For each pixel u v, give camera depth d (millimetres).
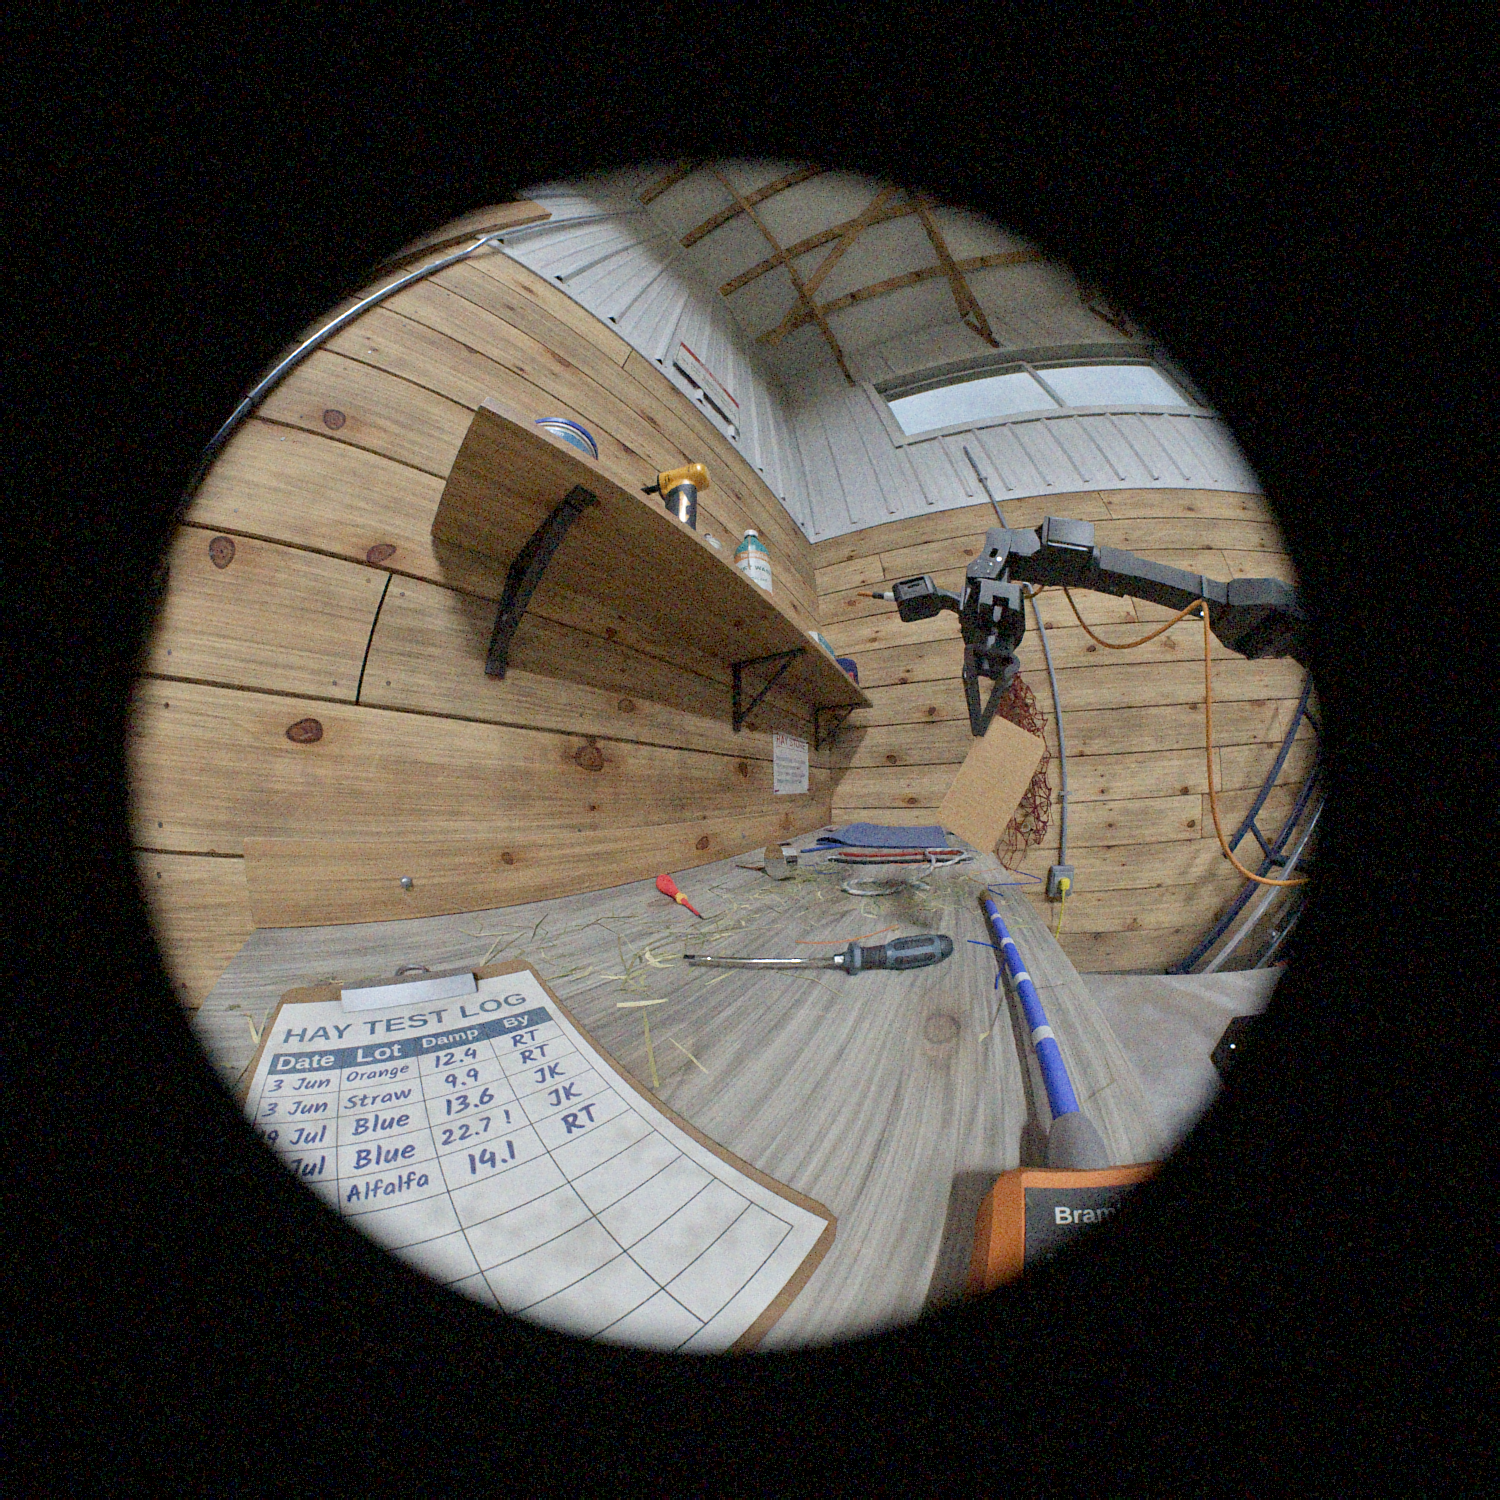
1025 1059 98
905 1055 137
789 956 299
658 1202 55
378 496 215
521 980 208
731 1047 166
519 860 396
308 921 156
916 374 1161
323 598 189
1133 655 685
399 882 257
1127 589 142
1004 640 214
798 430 1732
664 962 286
